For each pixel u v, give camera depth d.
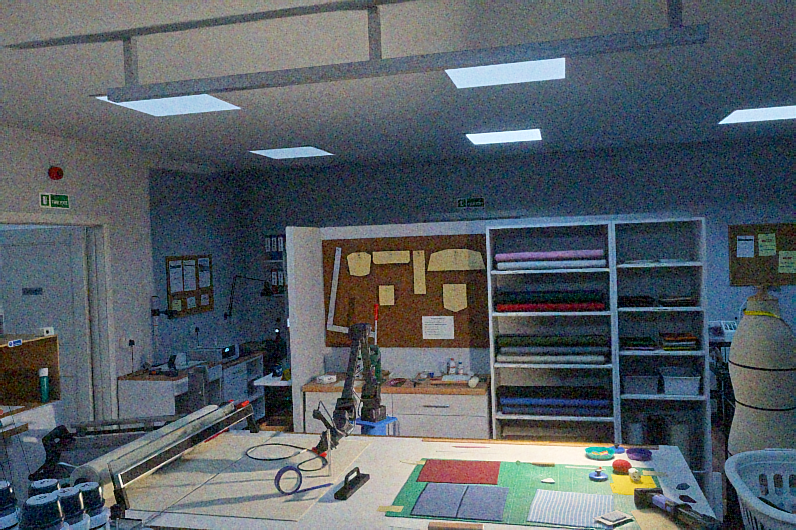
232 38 2.848
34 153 4.802
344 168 7.566
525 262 4.157
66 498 0.649
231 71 3.373
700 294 3.986
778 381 2.399
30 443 4.030
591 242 4.426
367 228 4.816
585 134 5.881
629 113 4.949
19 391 4.369
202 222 6.992
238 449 3.018
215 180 7.280
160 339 6.210
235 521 2.225
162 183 6.317
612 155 6.859
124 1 2.389
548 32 2.928
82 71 3.277
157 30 2.712
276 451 2.967
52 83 3.485
